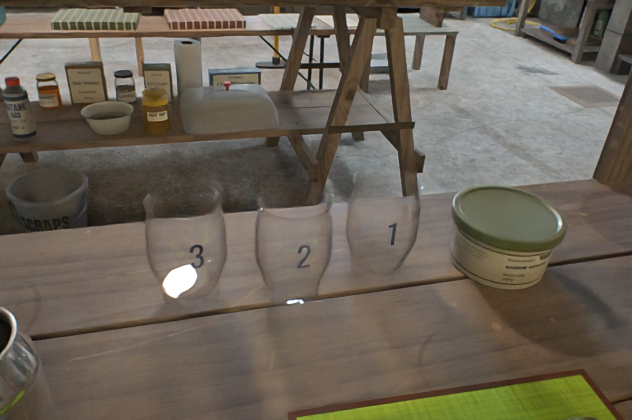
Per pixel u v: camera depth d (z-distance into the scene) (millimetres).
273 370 368
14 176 2055
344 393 355
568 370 383
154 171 2150
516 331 413
